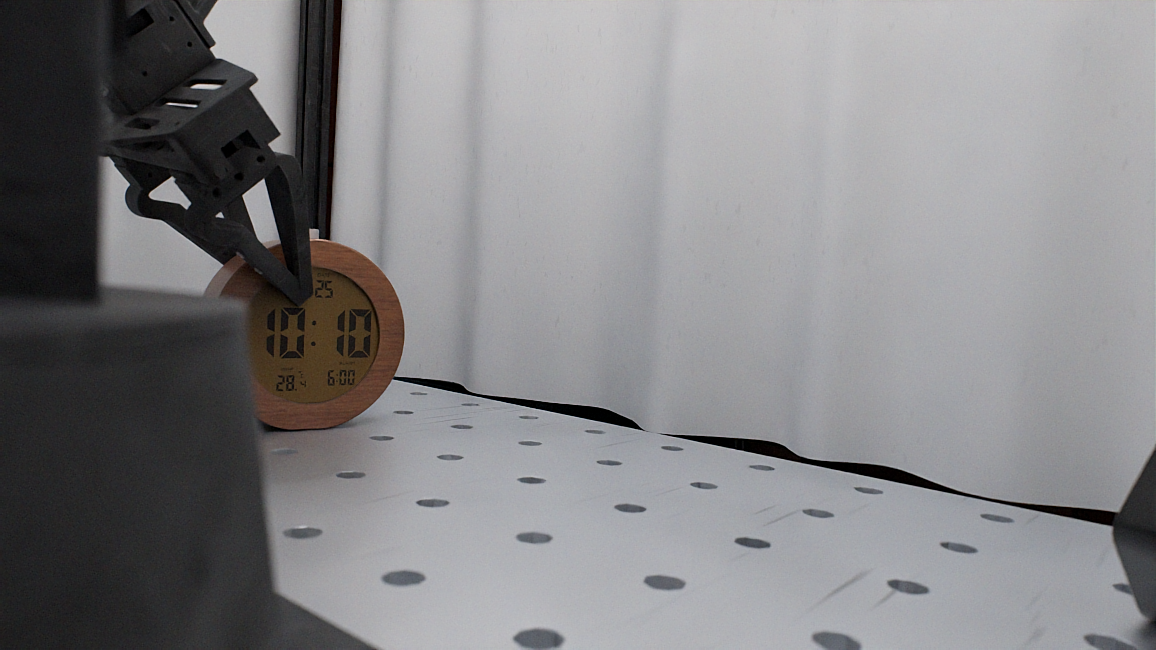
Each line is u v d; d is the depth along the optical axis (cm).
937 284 39.4
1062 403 35.5
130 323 7.3
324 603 21.1
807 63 44.4
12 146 8.8
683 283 46.6
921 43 40.3
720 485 35.9
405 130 63.4
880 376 41.8
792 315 45.2
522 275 56.5
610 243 54.1
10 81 8.7
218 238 35.4
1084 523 33.1
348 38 67.6
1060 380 35.4
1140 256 34.6
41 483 6.4
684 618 21.5
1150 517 21.8
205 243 42.5
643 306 49.9
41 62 8.8
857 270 41.7
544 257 55.7
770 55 45.4
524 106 55.8
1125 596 25.0
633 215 51.9
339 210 68.4
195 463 8.3
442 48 62.2
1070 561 28.1
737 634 20.7
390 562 24.3
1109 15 34.4
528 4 55.4
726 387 47.0
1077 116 34.8
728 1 45.4
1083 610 23.7
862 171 41.4
